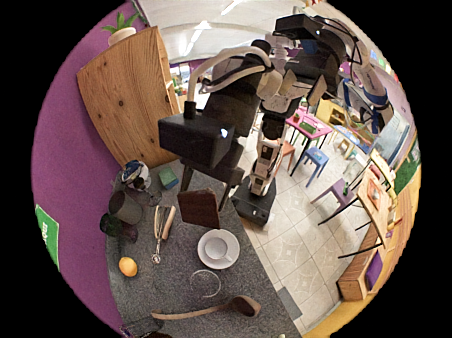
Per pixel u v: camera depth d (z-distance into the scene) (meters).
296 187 1.462
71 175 0.137
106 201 0.301
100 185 0.288
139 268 0.222
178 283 0.212
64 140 0.100
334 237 0.887
